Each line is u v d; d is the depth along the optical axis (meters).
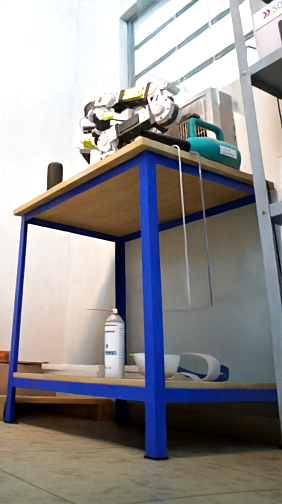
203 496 0.687
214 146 1.431
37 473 0.794
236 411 1.399
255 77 1.198
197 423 1.501
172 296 1.757
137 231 1.983
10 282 2.256
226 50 1.930
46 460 0.920
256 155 1.069
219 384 1.133
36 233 2.419
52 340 2.269
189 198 1.592
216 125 1.640
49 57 2.880
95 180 1.453
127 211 1.752
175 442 1.254
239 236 1.562
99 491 0.688
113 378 1.216
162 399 1.027
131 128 1.549
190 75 2.087
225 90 1.783
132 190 1.551
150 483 0.754
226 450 1.132
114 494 0.674
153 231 1.179
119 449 1.104
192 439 1.325
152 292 1.112
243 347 1.440
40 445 1.112
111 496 0.662
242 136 1.656
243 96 1.146
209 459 0.998
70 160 2.696
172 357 1.204
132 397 1.082
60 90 2.837
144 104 1.613
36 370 1.845
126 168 1.326
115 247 2.049
